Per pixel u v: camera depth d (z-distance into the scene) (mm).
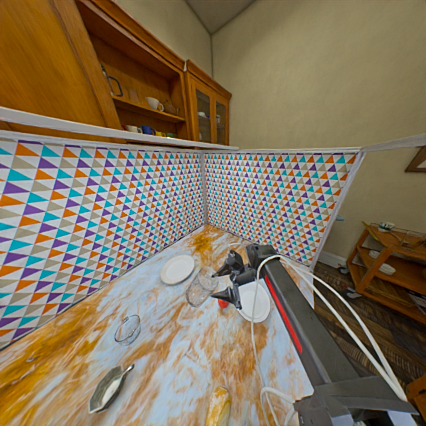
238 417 372
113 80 1070
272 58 1437
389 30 1042
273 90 1515
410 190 1196
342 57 1175
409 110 1080
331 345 178
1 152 412
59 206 507
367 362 998
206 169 1074
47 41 537
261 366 443
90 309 596
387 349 1070
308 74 1315
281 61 1402
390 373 162
